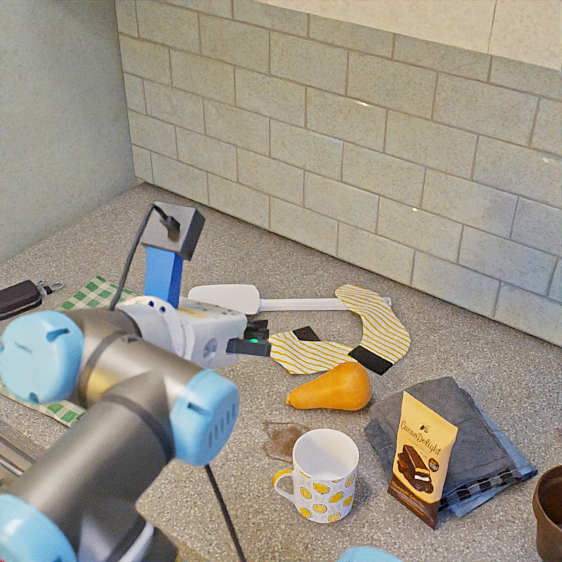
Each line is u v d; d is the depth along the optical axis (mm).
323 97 1261
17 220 1429
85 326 546
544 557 910
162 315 655
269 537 942
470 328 1262
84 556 436
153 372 515
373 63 1175
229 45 1325
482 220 1193
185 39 1379
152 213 668
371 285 1355
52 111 1409
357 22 788
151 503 982
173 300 669
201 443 501
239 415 1105
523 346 1227
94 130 1512
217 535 944
